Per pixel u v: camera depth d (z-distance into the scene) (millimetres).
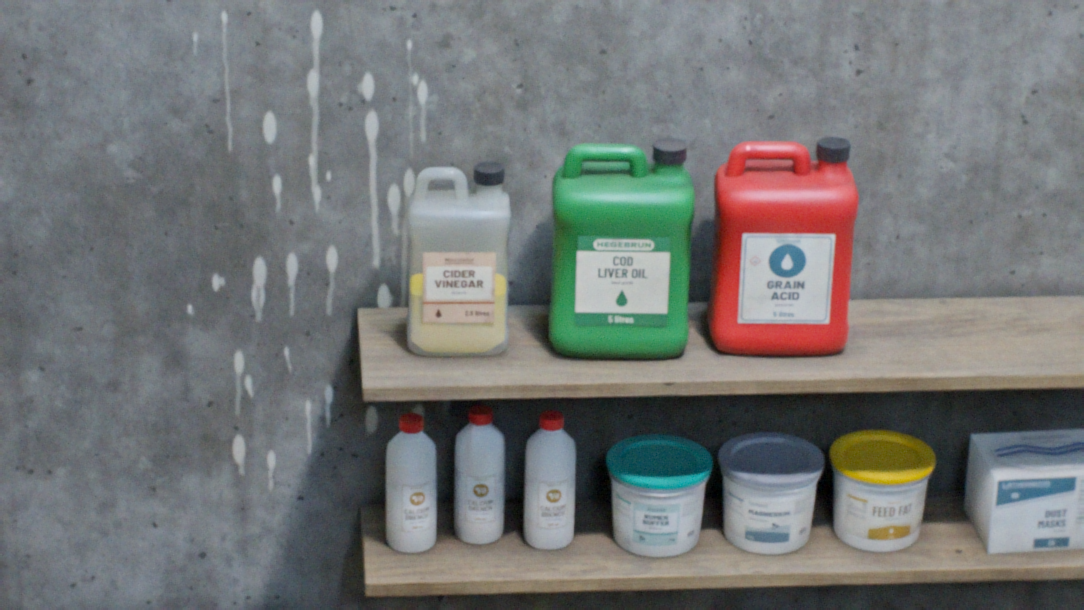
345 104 4085
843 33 4096
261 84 4063
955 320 4213
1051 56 4135
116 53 4027
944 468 4404
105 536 4344
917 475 4198
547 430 4175
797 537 4239
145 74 4044
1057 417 4382
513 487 4361
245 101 4072
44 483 4299
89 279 4167
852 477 4203
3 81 4032
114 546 4352
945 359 4104
